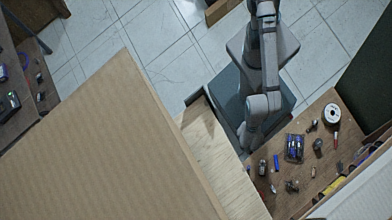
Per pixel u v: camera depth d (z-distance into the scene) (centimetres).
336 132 166.4
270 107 126.2
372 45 128.9
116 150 29.3
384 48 122.6
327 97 173.0
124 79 30.7
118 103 30.2
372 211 55.2
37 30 304.5
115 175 28.8
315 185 164.3
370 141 155.4
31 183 29.9
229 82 240.0
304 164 167.5
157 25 293.8
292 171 167.7
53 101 258.5
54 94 259.7
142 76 30.8
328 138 168.3
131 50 292.3
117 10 303.9
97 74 31.3
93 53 297.9
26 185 30.0
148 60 287.5
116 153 29.2
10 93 202.4
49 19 304.2
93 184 28.9
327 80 259.2
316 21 271.5
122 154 29.1
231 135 261.8
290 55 174.8
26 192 29.8
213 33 283.6
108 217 28.1
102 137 29.7
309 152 168.4
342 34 265.5
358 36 263.0
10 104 199.3
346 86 165.6
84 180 29.2
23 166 30.4
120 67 31.0
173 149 28.4
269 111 126.7
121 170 28.8
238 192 53.3
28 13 284.0
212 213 26.7
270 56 124.7
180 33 288.5
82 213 28.6
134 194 28.2
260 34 127.3
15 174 30.4
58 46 305.7
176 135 31.0
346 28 266.1
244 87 209.1
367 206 55.5
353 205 55.9
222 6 271.3
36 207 29.4
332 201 65.2
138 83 30.3
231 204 53.1
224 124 264.6
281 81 234.1
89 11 308.7
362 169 72.5
